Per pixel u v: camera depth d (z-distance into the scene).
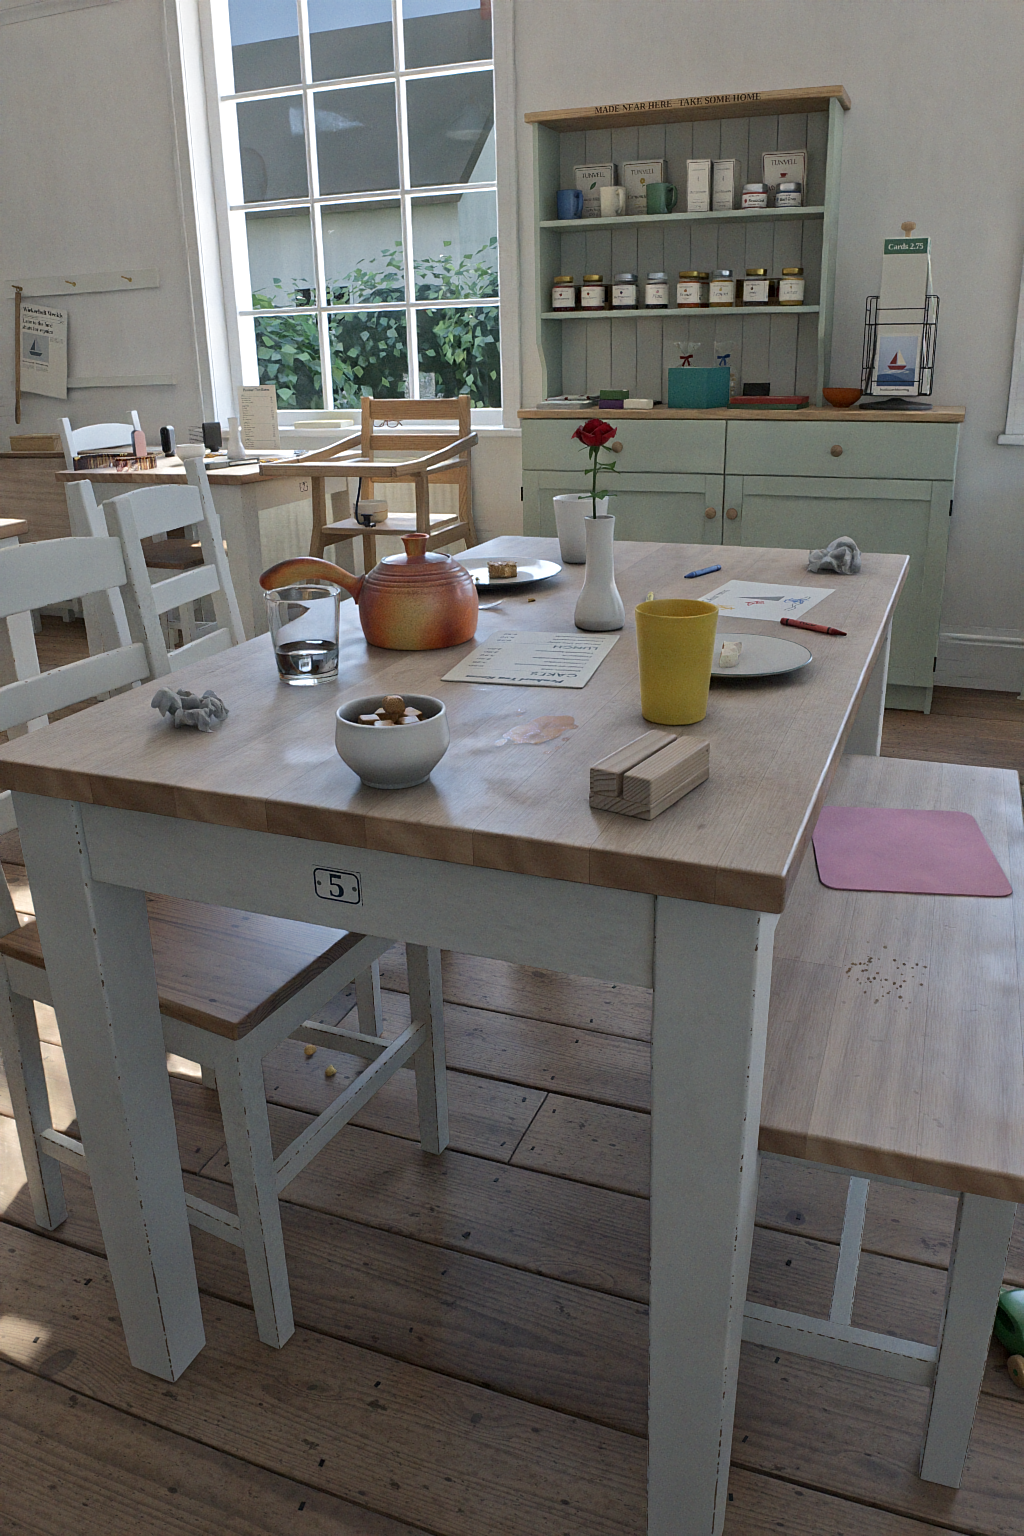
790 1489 1.087
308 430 4.126
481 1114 1.658
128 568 1.447
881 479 3.161
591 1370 1.229
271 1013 1.136
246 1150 1.159
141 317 4.283
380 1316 1.307
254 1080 1.146
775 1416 1.165
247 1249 1.220
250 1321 1.304
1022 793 2.760
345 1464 1.127
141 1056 1.091
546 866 0.778
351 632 1.347
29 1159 1.401
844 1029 1.057
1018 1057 1.006
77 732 1.017
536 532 3.601
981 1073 0.986
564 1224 1.443
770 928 0.801
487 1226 1.444
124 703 1.098
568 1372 1.227
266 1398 1.202
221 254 4.188
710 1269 0.865
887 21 3.066
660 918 0.777
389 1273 1.370
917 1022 1.064
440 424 4.097
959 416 3.029
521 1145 1.592
